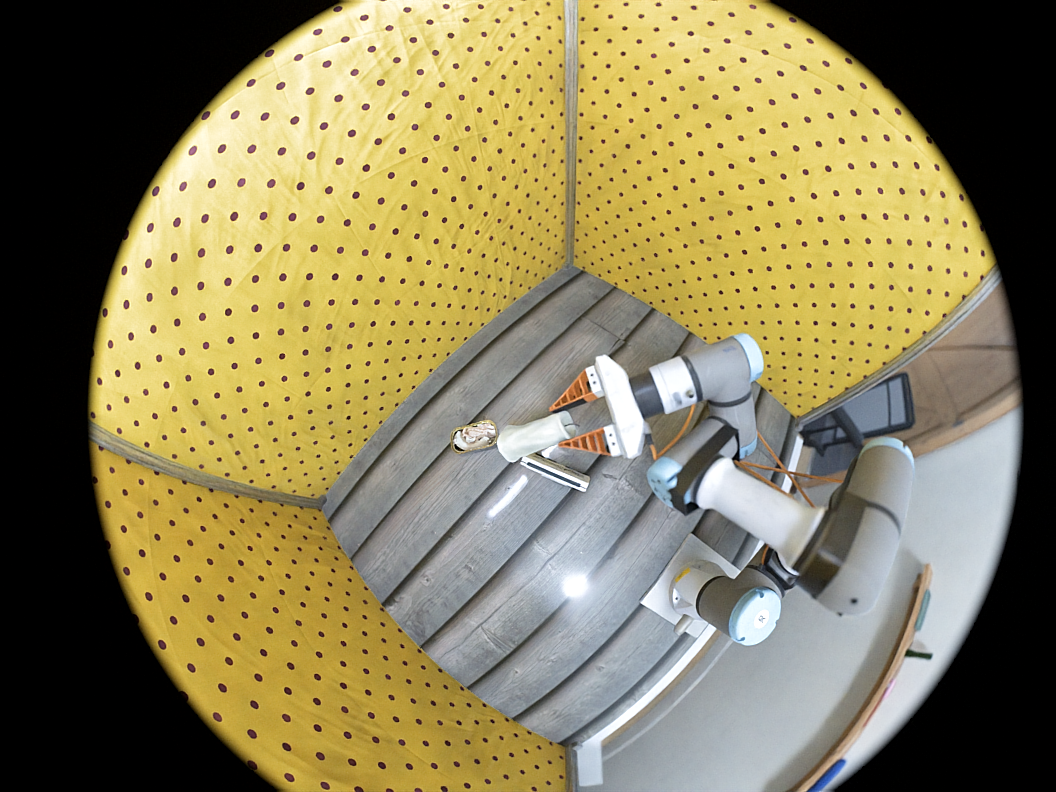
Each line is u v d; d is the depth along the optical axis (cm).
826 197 15.5
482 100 19.6
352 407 44.7
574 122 32.2
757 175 22.2
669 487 24.5
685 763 28.4
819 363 38.4
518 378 59.0
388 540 44.9
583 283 71.4
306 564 29.5
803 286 31.2
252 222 10.2
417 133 18.9
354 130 12.2
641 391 28.4
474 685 32.5
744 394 25.0
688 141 25.0
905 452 8.5
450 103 17.4
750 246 34.5
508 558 44.3
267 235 13.3
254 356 20.6
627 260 60.2
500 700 31.1
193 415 12.3
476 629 38.3
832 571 8.7
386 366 47.1
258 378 22.7
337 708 10.4
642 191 40.7
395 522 46.6
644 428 29.7
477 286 54.0
